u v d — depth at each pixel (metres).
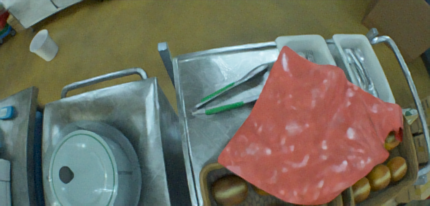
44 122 0.531
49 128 0.525
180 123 0.489
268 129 0.438
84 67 1.595
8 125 0.499
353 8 1.933
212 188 0.421
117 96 0.565
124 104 0.557
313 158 0.389
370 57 0.526
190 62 0.557
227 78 0.543
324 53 0.512
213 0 1.848
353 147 0.373
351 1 1.978
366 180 0.409
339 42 0.523
